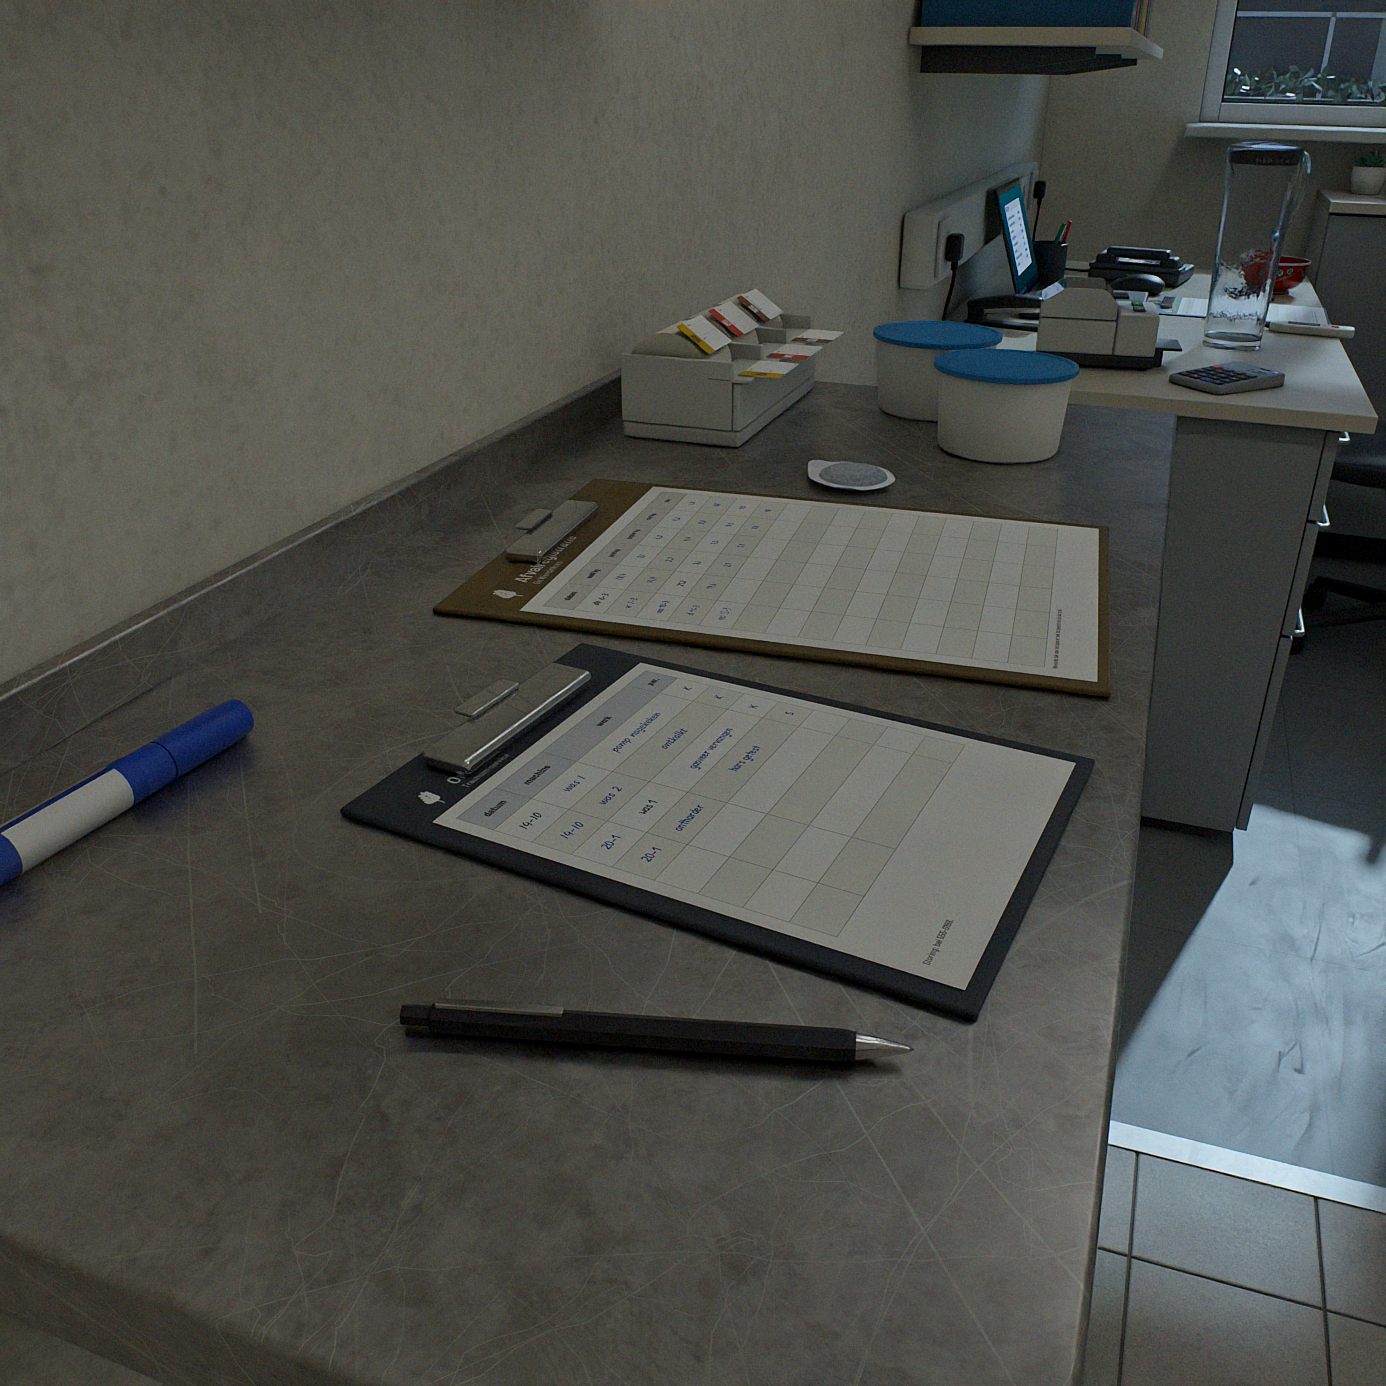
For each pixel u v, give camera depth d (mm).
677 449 876
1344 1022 1686
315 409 634
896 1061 337
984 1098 325
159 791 461
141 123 498
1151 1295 1307
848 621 596
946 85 2035
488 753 471
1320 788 2241
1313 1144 1492
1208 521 1862
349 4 606
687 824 436
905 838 429
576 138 852
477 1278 275
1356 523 3203
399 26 646
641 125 948
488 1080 330
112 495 517
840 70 1435
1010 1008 356
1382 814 2162
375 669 555
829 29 1368
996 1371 255
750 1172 303
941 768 471
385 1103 322
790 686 541
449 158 711
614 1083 329
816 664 561
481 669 555
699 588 633
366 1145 310
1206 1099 1560
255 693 534
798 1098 325
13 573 476
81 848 427
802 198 1374
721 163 1122
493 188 761
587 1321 266
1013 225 2398
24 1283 290
